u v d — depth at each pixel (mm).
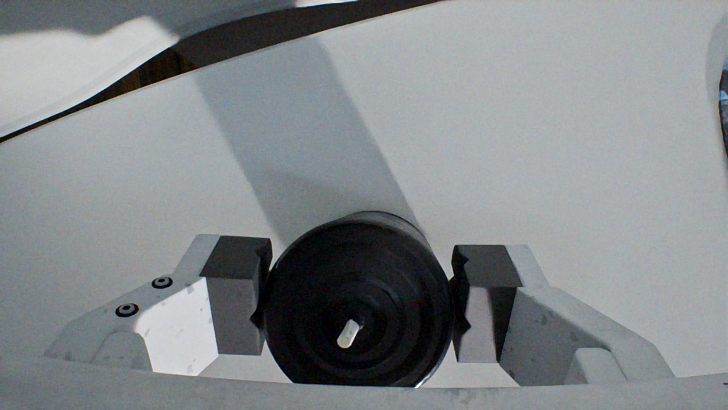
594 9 129
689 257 127
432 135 132
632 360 62
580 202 129
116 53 124
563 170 130
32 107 128
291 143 134
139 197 138
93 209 139
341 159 134
